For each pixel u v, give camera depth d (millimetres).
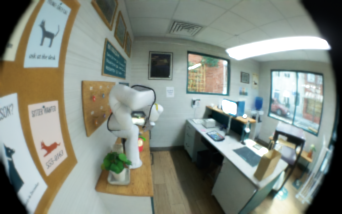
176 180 1688
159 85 2352
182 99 2483
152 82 2318
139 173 700
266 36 1108
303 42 308
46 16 87
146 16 1291
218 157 1505
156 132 2540
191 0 871
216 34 1719
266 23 779
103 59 709
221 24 1310
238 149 1217
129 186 567
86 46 449
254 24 962
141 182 616
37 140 151
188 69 2424
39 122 171
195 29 1642
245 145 1293
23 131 97
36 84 152
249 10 714
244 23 1055
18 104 82
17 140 66
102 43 655
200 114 2618
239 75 2594
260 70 2650
